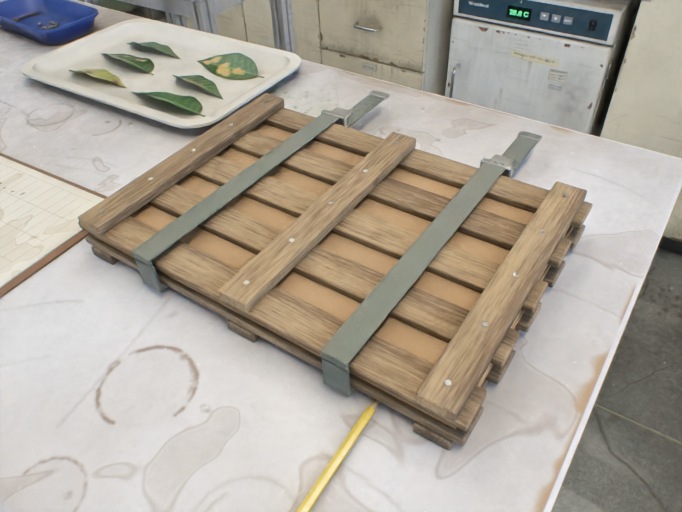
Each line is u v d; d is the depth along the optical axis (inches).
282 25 58.45
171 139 31.13
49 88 36.25
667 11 58.24
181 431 17.88
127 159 29.75
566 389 18.61
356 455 17.12
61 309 21.93
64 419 18.33
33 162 29.80
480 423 17.79
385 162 24.63
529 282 19.14
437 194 23.61
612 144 29.46
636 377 61.12
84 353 20.30
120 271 23.42
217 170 25.60
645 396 59.36
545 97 74.08
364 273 20.46
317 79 36.09
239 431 17.83
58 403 18.78
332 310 19.67
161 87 35.53
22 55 40.30
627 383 60.60
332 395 18.70
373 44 80.27
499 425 17.72
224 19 93.63
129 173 28.77
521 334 20.36
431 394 16.17
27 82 37.00
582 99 71.54
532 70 73.01
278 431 17.79
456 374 16.62
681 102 62.34
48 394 19.06
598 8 64.82
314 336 18.48
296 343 19.22
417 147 29.79
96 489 16.57
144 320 21.38
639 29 60.59
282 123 28.32
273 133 28.28
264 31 90.25
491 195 23.58
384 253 21.63
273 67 36.99
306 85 35.51
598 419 57.53
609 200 25.98
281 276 20.31
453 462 16.86
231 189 23.97
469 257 20.82
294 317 19.10
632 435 56.14
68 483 16.73
